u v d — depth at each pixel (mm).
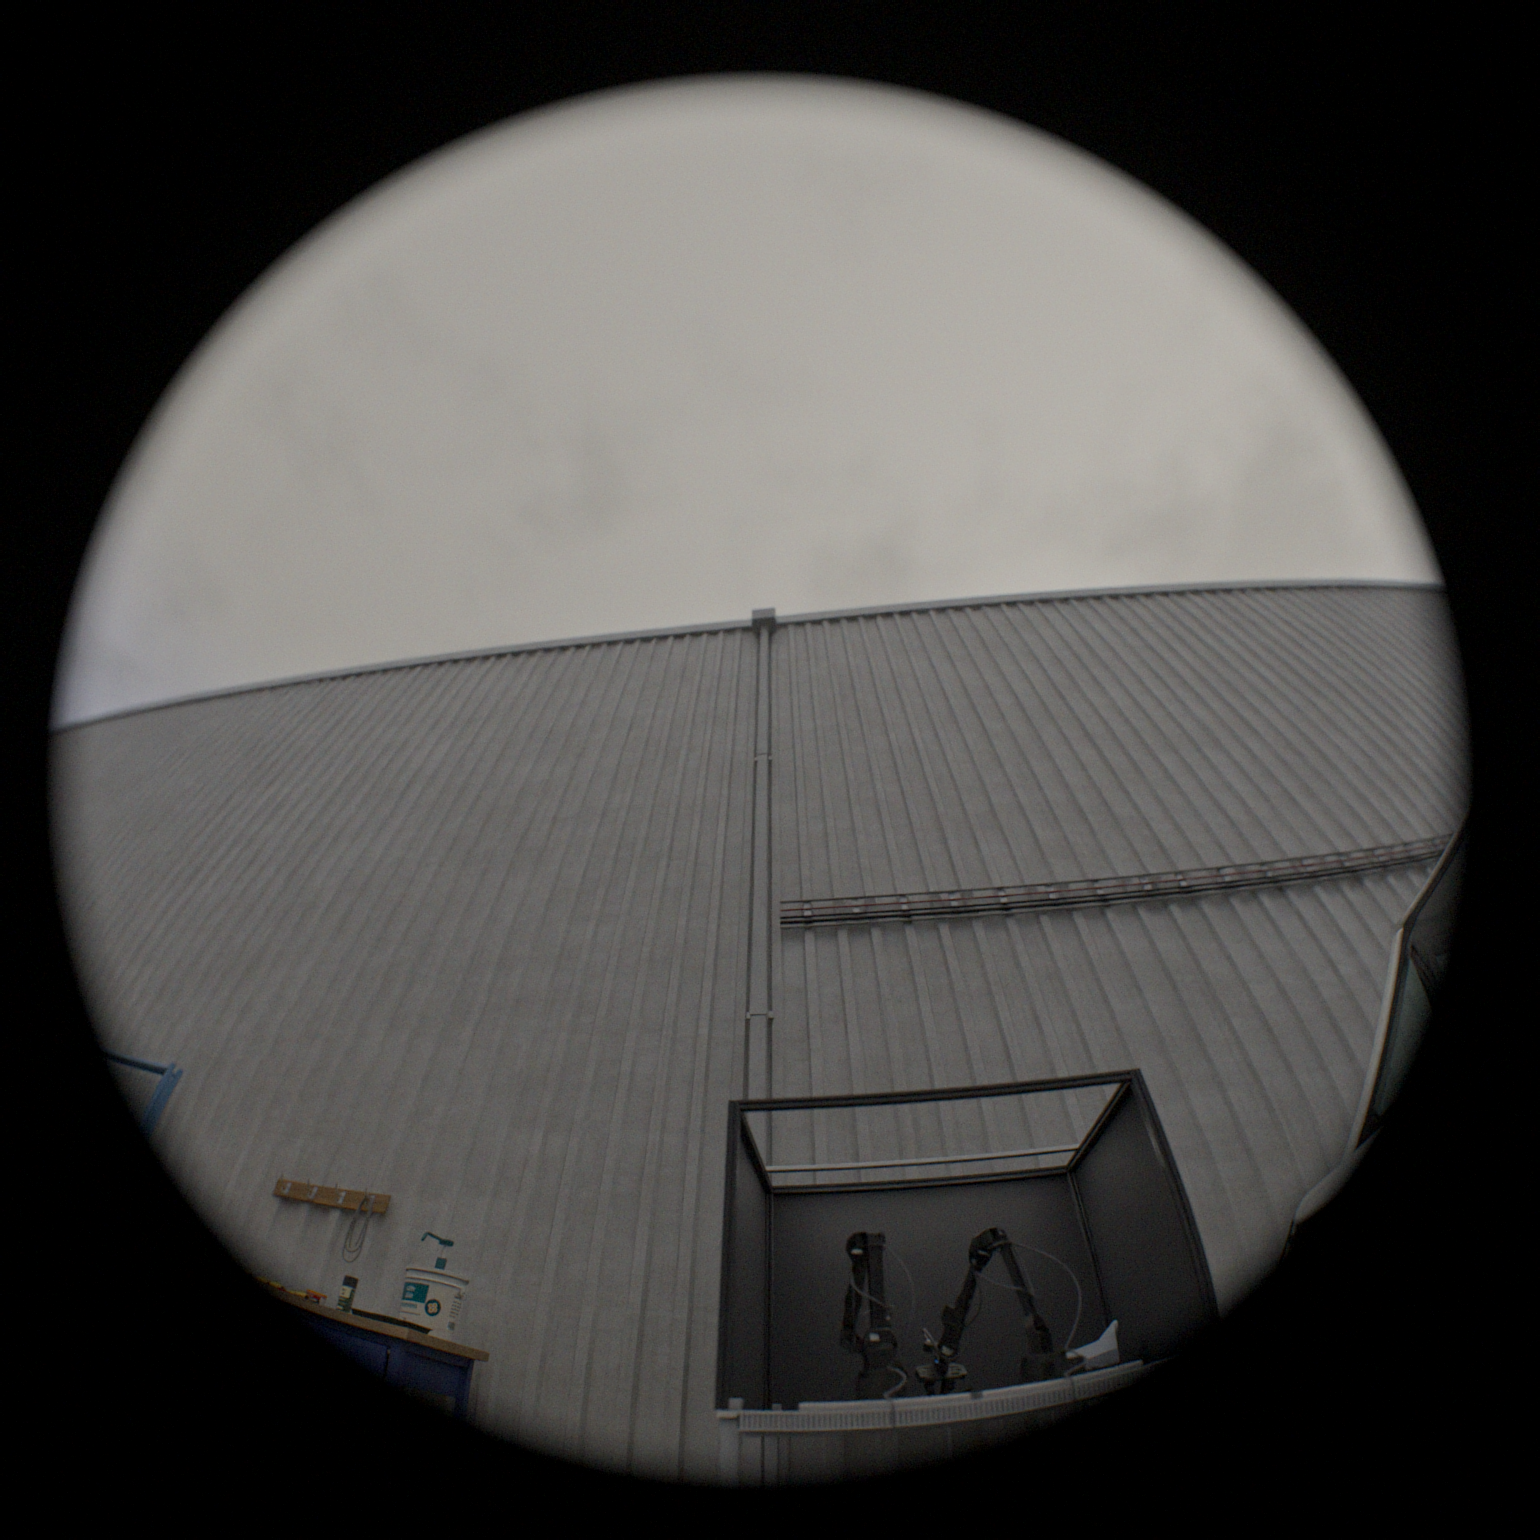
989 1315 1984
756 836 4267
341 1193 2706
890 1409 1192
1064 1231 2159
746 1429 1192
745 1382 1607
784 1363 1957
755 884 3927
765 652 6378
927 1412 1176
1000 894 3744
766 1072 3038
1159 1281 1557
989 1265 2116
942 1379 1532
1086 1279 2012
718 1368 1330
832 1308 2083
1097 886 3692
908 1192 2371
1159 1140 1595
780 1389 1889
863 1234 1699
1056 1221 2193
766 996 3350
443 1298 2073
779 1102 1861
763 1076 2960
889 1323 1658
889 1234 2259
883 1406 1227
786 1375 1924
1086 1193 2175
